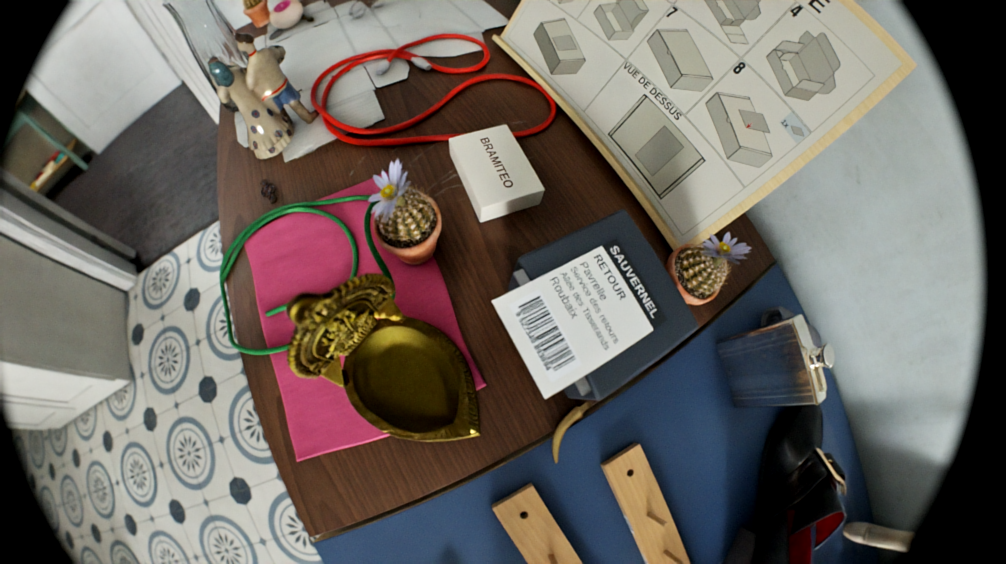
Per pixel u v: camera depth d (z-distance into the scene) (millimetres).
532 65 407
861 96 136
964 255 101
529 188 310
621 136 341
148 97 1384
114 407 821
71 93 863
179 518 719
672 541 216
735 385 269
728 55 220
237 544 728
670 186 312
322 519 222
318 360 192
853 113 148
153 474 761
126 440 784
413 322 246
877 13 100
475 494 240
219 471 817
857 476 230
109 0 695
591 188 349
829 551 196
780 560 150
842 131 161
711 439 259
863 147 182
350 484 236
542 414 266
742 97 225
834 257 262
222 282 287
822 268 284
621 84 320
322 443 245
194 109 1415
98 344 753
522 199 313
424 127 369
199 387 912
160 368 914
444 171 347
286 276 296
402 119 373
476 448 254
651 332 218
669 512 227
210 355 958
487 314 295
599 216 336
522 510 229
